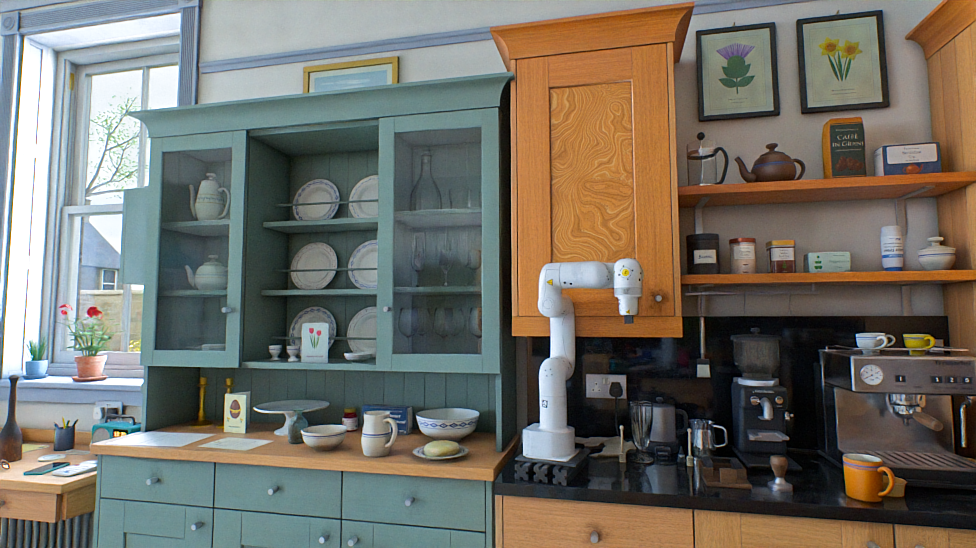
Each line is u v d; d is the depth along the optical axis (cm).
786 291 183.1
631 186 177.9
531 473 153.6
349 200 232.6
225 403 218.8
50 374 290.6
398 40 235.0
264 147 225.5
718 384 196.3
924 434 156.7
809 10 200.9
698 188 182.5
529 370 212.1
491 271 187.6
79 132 309.2
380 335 195.1
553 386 159.3
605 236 178.5
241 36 256.7
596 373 206.3
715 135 205.0
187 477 190.3
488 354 185.6
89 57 303.8
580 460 155.0
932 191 179.2
